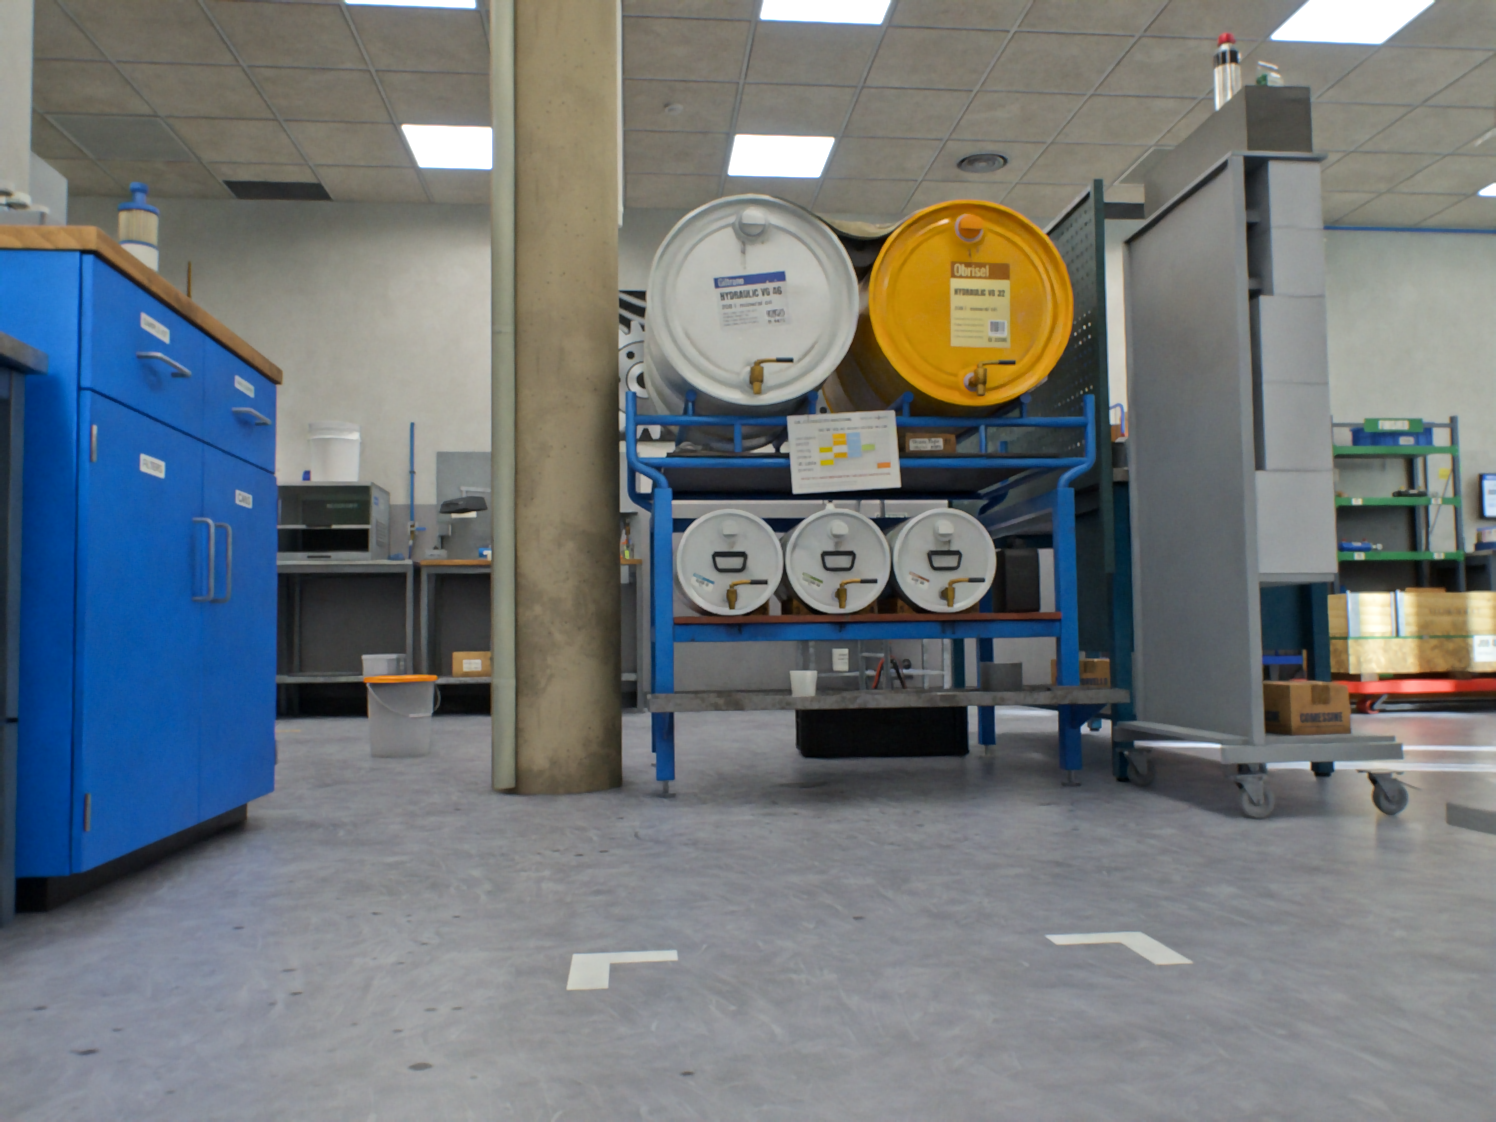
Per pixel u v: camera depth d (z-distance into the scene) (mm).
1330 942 1632
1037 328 3356
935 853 2340
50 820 1917
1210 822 2675
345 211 7511
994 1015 1339
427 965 1578
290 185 7227
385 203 7539
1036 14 5355
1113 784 3371
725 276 3274
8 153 2969
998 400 3308
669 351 3246
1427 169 7221
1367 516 8086
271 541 2945
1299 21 5437
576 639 3374
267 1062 1220
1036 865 2205
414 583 7423
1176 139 6731
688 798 3198
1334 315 8146
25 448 1945
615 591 3498
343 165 6946
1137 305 3368
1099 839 2474
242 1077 1179
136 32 5405
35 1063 1226
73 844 1920
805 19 5360
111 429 2042
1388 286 8198
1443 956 1555
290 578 7350
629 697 7514
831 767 3911
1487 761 3823
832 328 3291
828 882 2077
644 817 2867
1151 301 3277
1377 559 7595
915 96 6151
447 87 5981
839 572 3299
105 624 2013
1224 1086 1120
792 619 3274
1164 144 6807
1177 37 5587
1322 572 2783
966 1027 1299
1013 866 2198
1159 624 3243
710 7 5257
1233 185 2797
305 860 2358
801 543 3293
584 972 1533
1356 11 5356
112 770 2035
